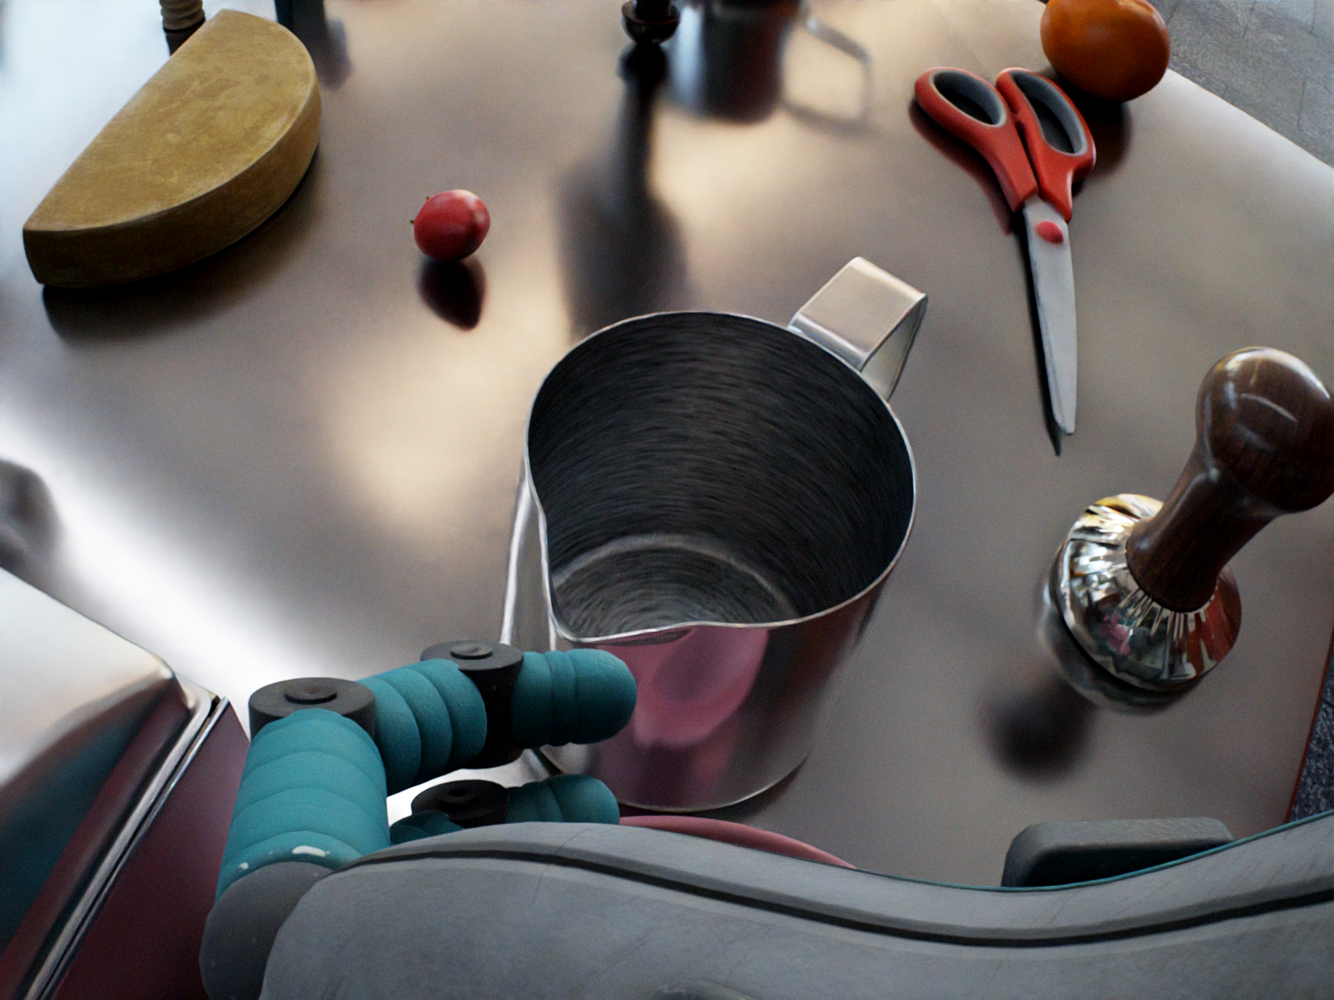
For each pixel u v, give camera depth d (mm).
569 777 136
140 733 115
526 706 130
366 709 112
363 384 313
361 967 60
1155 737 269
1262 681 281
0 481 285
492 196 364
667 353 233
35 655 114
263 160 331
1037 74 430
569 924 54
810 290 350
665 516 287
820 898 52
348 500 291
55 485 286
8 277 331
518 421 310
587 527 281
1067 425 320
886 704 270
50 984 107
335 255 343
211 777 131
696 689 199
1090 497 313
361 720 111
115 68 404
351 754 100
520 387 317
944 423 323
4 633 115
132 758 115
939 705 271
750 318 223
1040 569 296
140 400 305
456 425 307
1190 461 246
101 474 289
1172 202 408
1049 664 280
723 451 262
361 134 380
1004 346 345
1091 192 402
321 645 267
